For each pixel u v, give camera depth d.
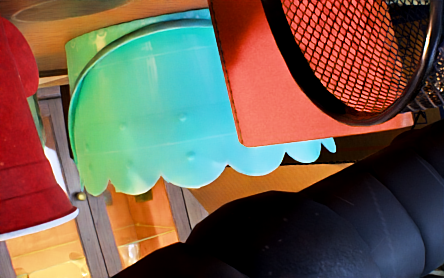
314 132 0.260
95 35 0.411
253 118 0.269
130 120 0.401
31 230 0.220
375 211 0.066
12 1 0.268
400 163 0.070
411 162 0.070
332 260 0.061
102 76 0.411
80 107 0.433
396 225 0.065
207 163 0.393
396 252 0.065
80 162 0.449
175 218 2.419
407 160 0.070
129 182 0.405
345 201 0.066
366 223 0.065
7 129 0.228
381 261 0.064
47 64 0.574
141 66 0.398
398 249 0.065
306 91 0.146
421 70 0.097
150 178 0.398
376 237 0.064
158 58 0.395
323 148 0.653
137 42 0.397
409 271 0.066
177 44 0.394
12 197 0.222
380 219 0.065
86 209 2.178
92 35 0.412
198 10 0.397
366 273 0.062
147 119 0.397
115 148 0.408
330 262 0.061
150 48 0.395
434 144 0.072
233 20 0.265
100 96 0.413
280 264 0.059
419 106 0.116
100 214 2.212
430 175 0.069
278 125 0.265
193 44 0.395
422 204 0.067
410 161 0.070
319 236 0.061
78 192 2.164
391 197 0.067
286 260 0.059
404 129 0.573
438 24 0.090
